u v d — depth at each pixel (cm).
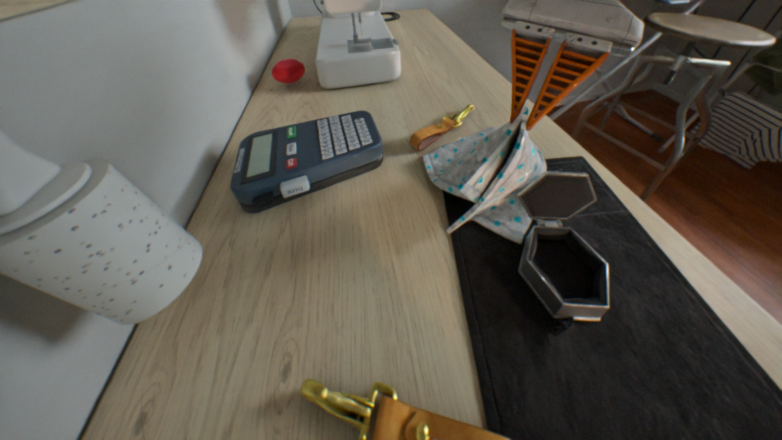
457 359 20.4
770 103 124.0
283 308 23.1
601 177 35.3
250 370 19.9
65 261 13.1
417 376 19.6
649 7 148.9
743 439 17.1
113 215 14.5
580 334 21.5
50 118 18.2
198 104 35.3
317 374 19.7
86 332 18.7
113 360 20.3
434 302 23.5
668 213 107.9
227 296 23.8
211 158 36.6
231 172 35.9
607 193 32.9
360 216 30.5
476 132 40.1
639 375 19.5
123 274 15.2
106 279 14.6
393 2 109.1
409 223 29.8
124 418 17.9
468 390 19.0
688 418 17.8
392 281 24.9
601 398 18.6
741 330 21.9
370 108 48.7
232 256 26.7
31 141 17.0
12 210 12.1
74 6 20.8
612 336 21.4
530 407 18.2
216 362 20.2
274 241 28.0
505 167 23.1
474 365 20.1
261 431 17.5
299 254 26.9
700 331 21.7
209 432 17.4
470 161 28.3
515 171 23.5
